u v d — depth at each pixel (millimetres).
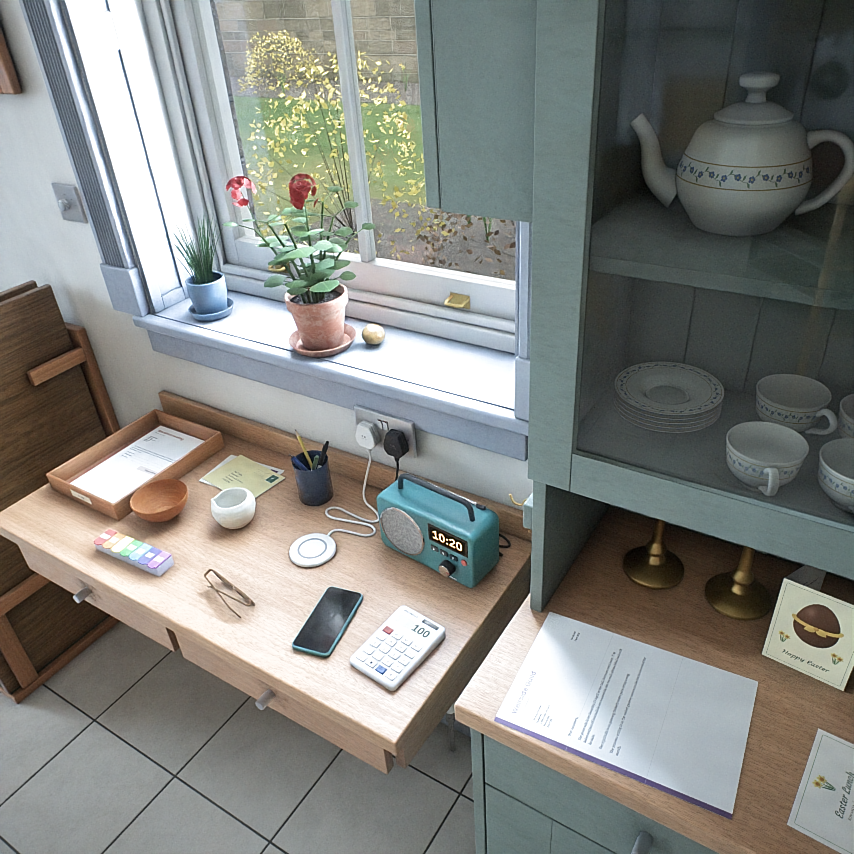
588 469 898
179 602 1379
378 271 1630
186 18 1563
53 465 2052
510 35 710
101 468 1756
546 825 1065
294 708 1287
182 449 1803
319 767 1907
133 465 1758
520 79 727
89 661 2246
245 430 1802
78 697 2137
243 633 1307
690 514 850
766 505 795
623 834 969
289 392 1662
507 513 1452
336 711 1163
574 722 956
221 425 1849
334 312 1510
